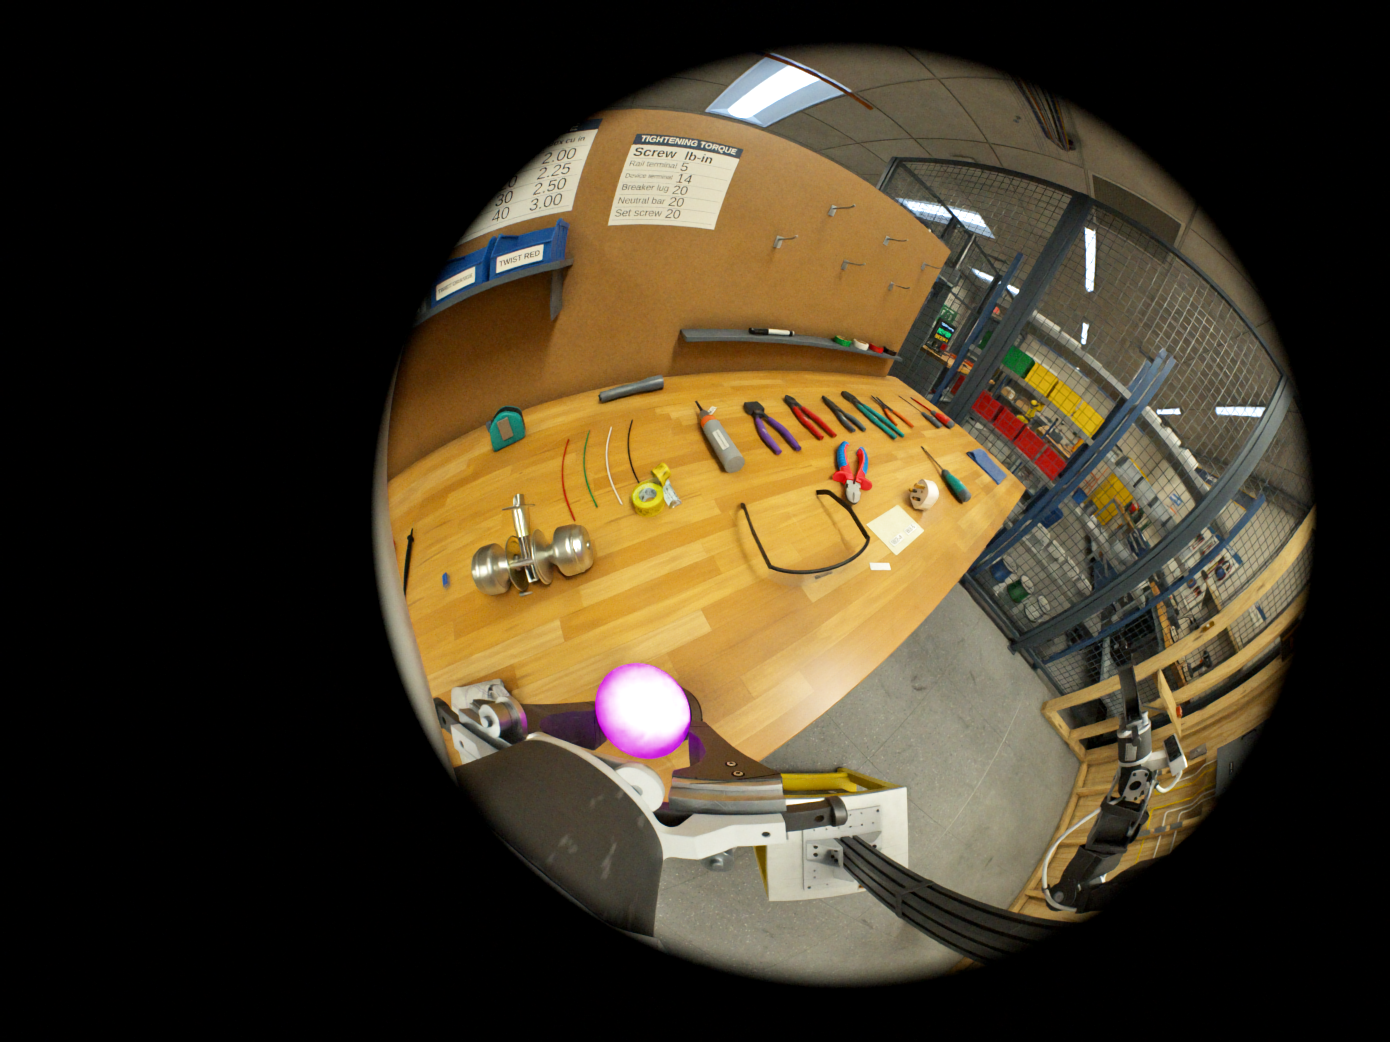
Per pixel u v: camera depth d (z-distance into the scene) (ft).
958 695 3.845
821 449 1.757
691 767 0.212
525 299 0.496
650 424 1.332
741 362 2.091
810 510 1.368
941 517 1.761
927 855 1.747
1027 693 4.219
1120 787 0.365
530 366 0.812
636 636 0.691
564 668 0.488
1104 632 3.404
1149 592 4.298
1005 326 3.274
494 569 0.396
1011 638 5.106
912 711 3.455
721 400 1.740
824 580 1.135
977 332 3.806
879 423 2.272
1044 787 2.687
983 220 4.920
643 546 0.900
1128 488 2.774
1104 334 6.805
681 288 1.254
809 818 0.181
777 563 1.104
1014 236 4.817
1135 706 0.554
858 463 1.805
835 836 1.117
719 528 1.101
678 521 1.038
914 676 3.881
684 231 0.924
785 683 0.802
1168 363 1.599
